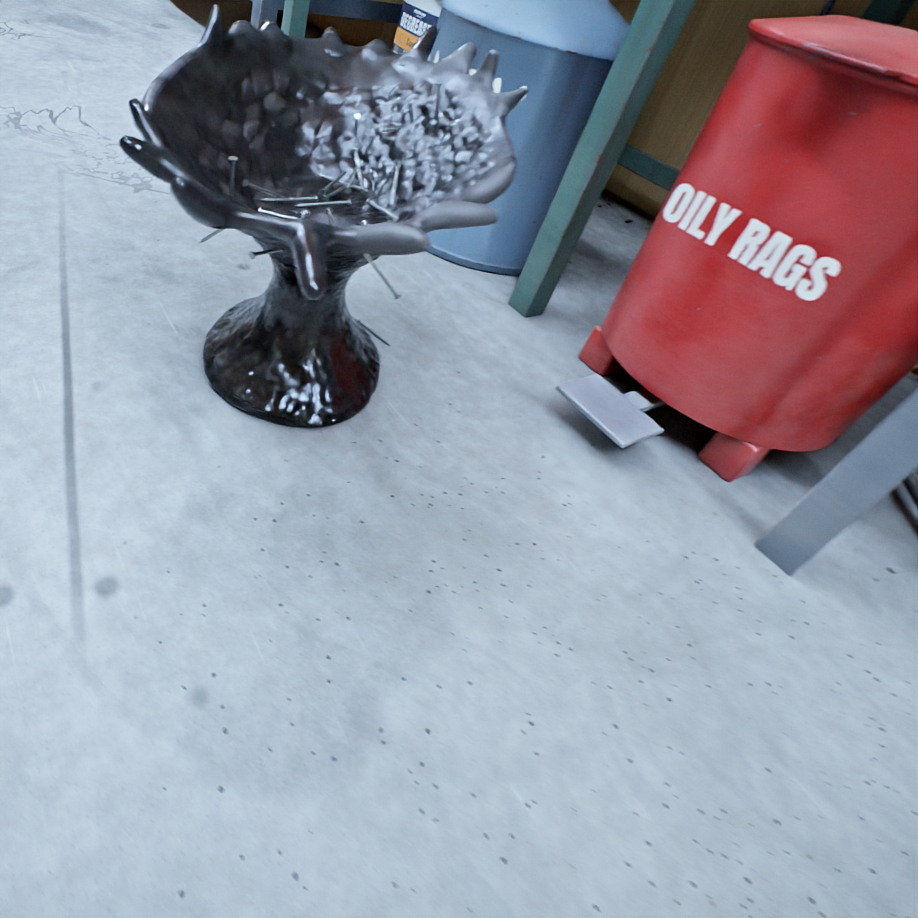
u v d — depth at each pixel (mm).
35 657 374
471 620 452
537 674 429
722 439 625
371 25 1804
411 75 609
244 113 539
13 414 518
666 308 611
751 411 587
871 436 477
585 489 583
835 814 394
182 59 484
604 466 614
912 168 444
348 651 416
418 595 460
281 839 328
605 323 722
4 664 367
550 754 389
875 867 373
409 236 320
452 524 519
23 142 932
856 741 436
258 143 547
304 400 570
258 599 433
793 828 382
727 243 548
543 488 573
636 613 485
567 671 435
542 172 802
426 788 360
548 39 708
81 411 536
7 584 405
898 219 462
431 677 413
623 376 749
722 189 548
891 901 359
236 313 643
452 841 342
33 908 288
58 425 518
